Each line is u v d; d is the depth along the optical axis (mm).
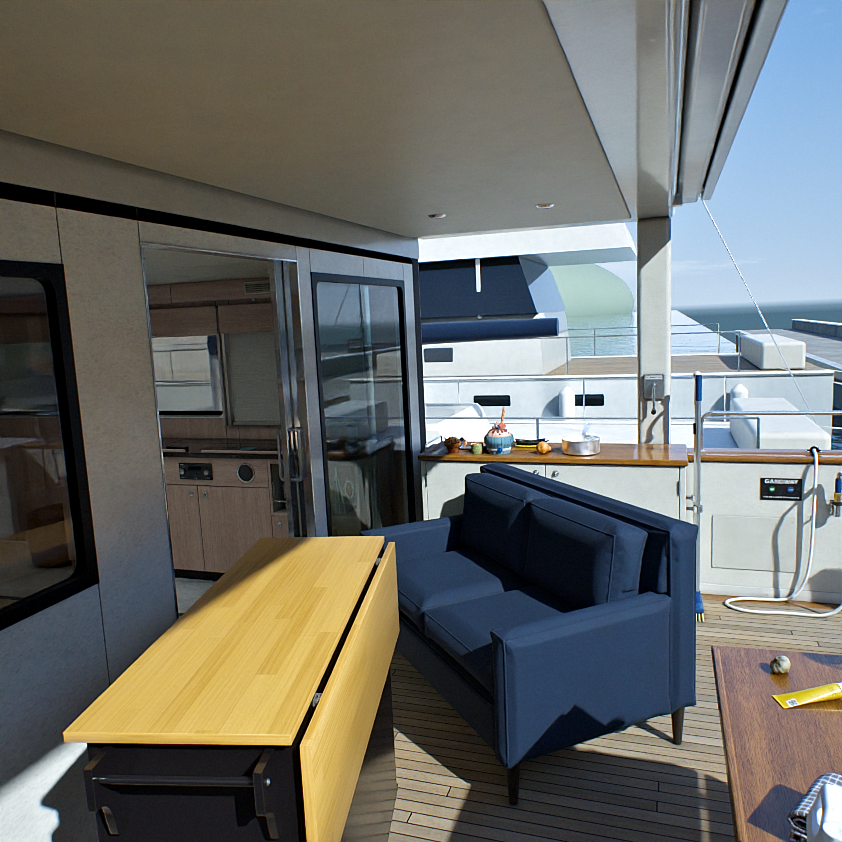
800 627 3596
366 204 2926
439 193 2745
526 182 2598
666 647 2535
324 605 1750
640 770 2544
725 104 1966
